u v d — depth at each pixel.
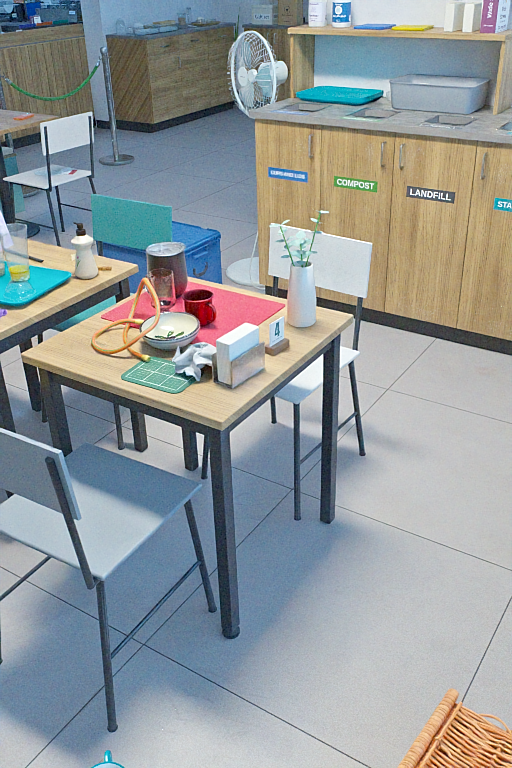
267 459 2.820
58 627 2.144
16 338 2.219
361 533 2.453
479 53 3.482
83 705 1.920
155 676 1.991
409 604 2.185
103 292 2.483
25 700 1.938
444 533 2.443
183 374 1.871
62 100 7.701
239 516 2.542
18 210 5.561
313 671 1.992
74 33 7.624
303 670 1.996
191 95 8.169
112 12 7.636
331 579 2.279
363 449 2.808
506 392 3.192
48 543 1.775
